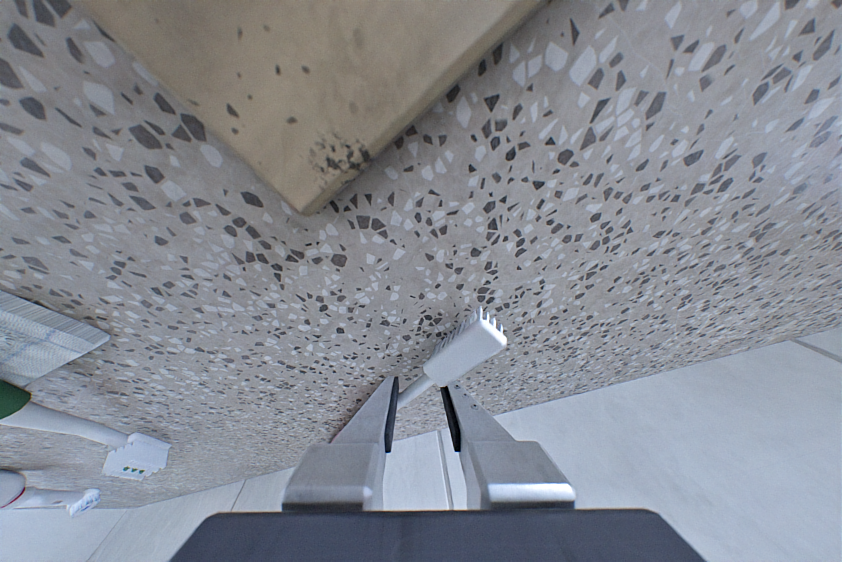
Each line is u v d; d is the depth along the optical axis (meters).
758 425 0.095
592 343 0.090
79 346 0.056
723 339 0.100
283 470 0.194
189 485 0.194
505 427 0.139
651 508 0.091
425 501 0.129
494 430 0.050
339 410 0.112
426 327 0.072
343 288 0.057
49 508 0.201
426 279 0.058
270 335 0.067
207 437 0.120
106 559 0.211
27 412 0.067
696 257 0.062
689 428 0.103
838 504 0.074
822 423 0.088
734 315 0.086
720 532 0.081
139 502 0.224
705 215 0.052
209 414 0.100
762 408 0.097
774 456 0.087
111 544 0.223
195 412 0.097
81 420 0.081
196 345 0.067
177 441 0.119
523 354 0.091
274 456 0.158
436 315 0.068
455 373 0.059
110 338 0.061
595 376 0.115
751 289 0.075
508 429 0.137
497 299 0.066
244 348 0.070
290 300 0.058
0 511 0.195
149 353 0.067
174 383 0.080
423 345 0.079
